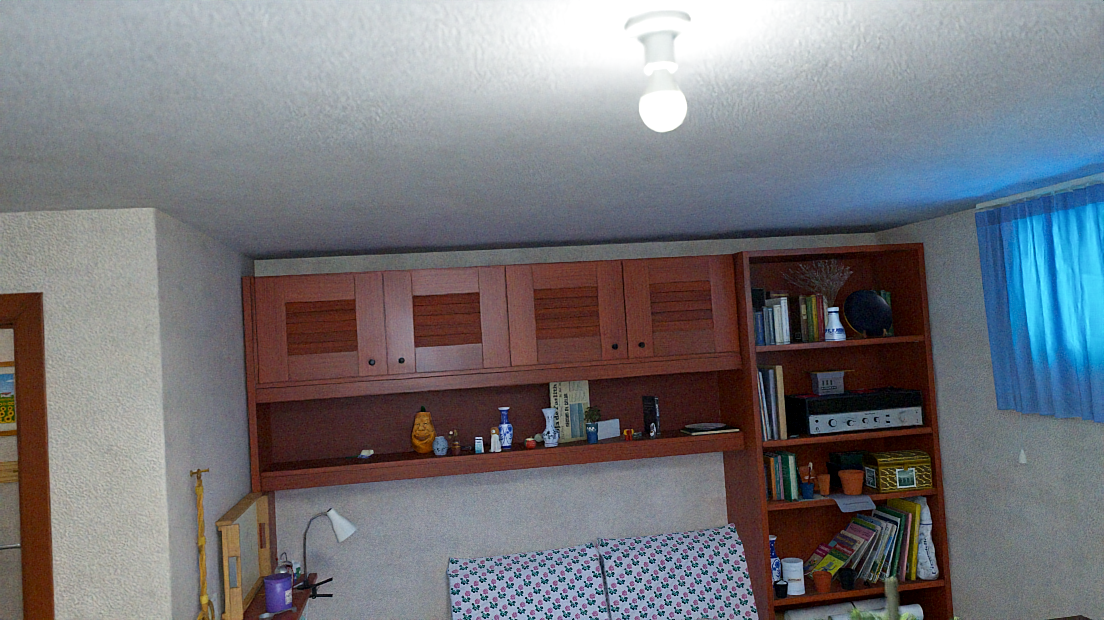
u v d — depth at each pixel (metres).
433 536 3.707
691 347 3.610
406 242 3.352
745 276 3.566
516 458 3.494
